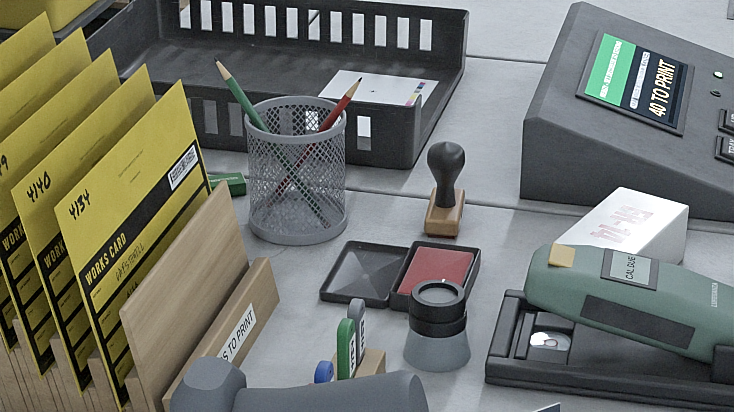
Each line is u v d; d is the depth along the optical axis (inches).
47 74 40.43
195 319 40.12
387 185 50.96
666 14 65.90
